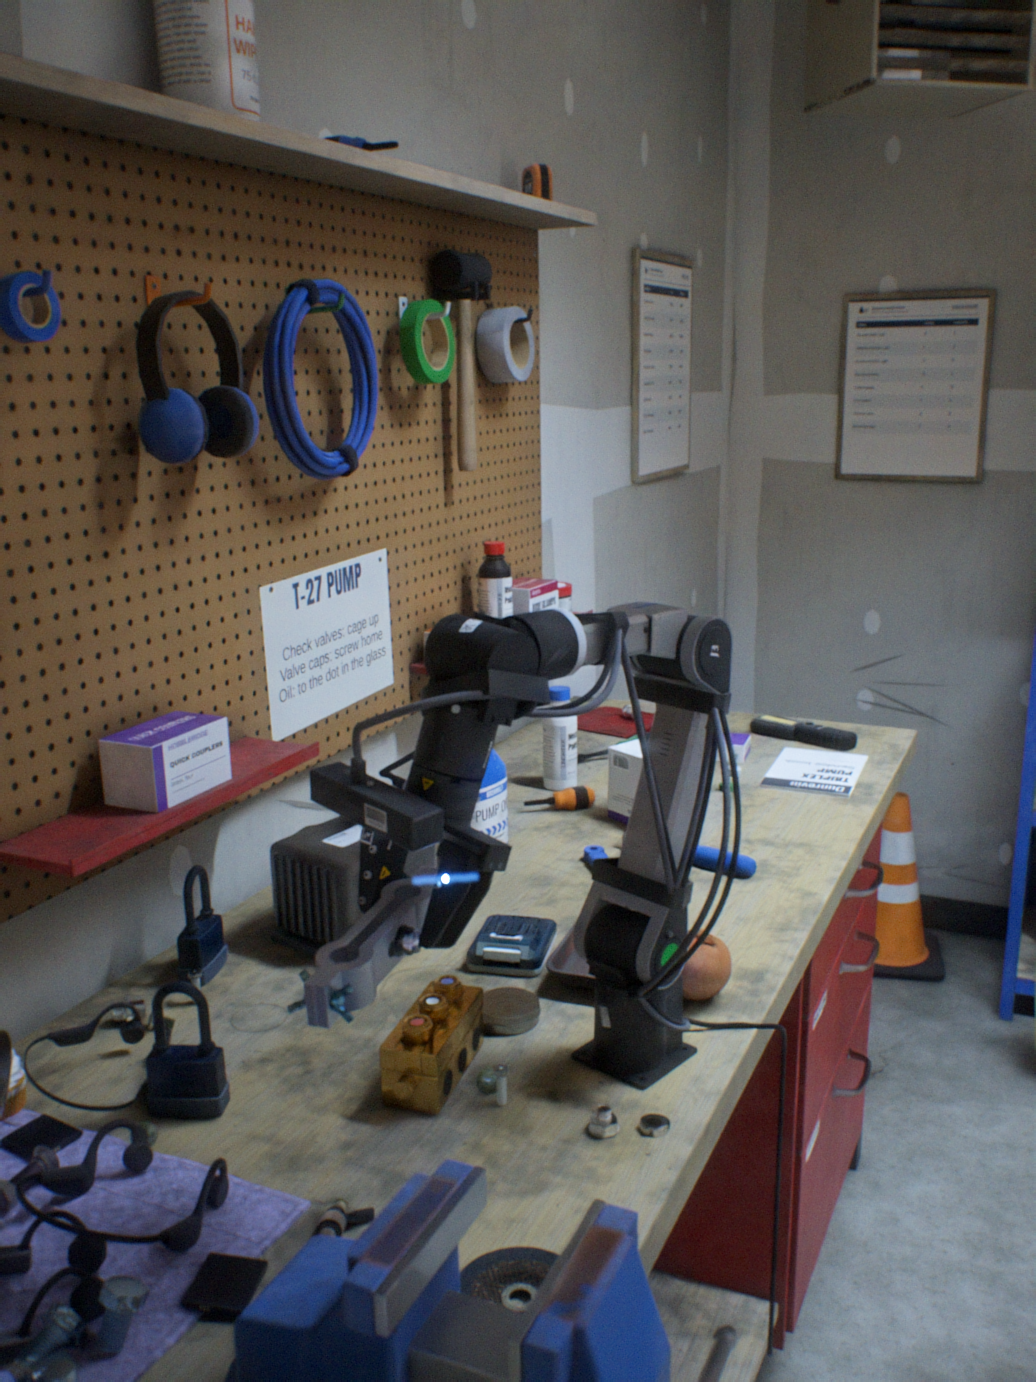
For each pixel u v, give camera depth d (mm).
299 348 1548
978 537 3212
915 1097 2706
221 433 1387
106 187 1231
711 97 3005
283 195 1489
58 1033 1181
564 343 2345
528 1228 972
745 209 3261
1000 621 3238
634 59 2531
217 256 1392
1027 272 3018
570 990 1343
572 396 2404
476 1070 1193
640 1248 952
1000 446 3137
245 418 1330
